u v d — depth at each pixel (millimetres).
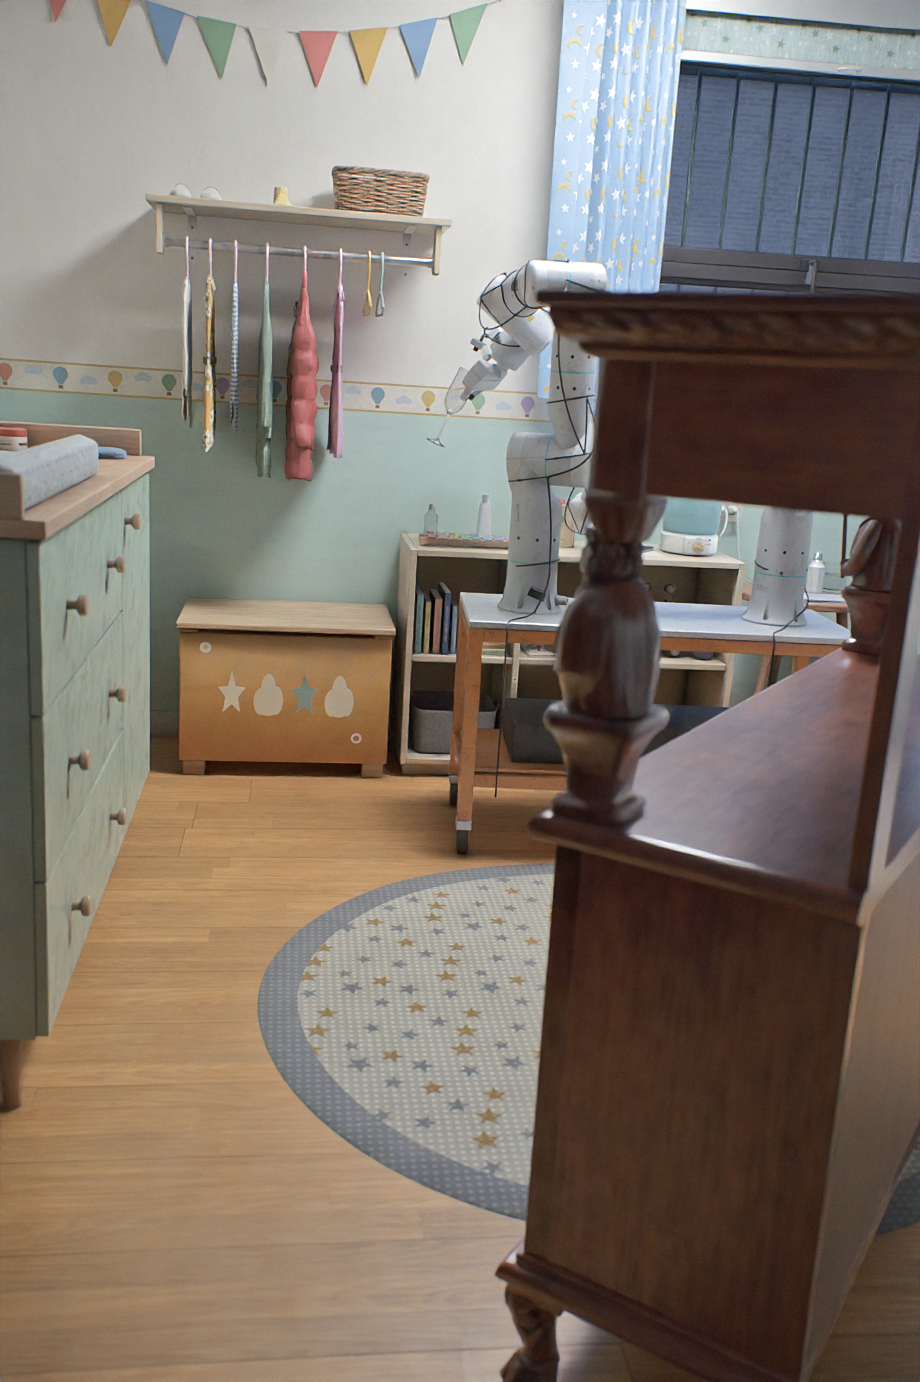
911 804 1353
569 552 3542
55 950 1877
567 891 1270
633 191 3442
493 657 3530
